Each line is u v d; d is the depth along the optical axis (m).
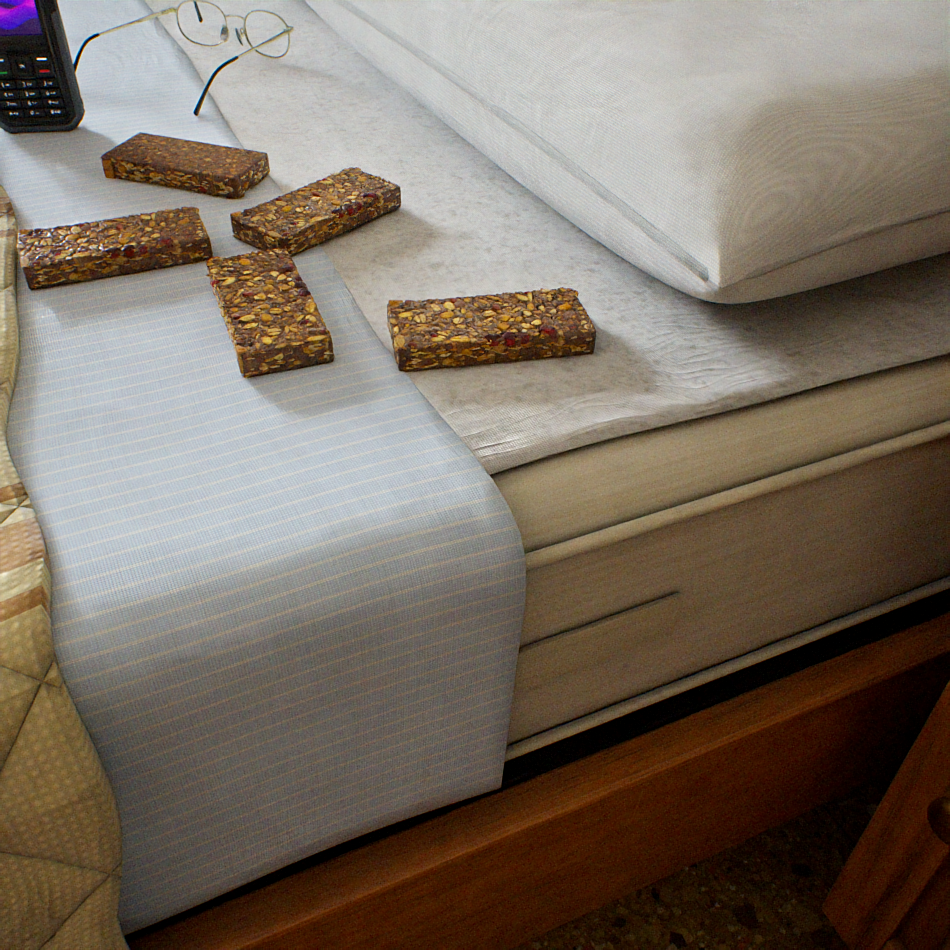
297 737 0.402
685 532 0.447
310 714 0.396
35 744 0.318
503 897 0.525
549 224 0.591
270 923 0.444
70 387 0.448
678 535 0.446
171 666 0.340
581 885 0.561
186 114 0.716
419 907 0.488
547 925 0.577
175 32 0.877
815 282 0.449
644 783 0.510
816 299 0.526
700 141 0.412
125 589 0.345
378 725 0.420
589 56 0.481
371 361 0.469
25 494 0.377
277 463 0.406
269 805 0.421
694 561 0.465
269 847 0.439
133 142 0.636
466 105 0.587
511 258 0.556
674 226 0.420
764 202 0.399
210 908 0.450
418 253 0.559
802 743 0.570
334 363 0.467
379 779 0.445
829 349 0.487
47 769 0.324
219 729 0.376
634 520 0.424
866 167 0.423
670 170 0.419
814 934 0.787
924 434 0.477
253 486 0.393
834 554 0.520
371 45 0.699
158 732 0.359
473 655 0.416
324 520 0.374
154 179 0.616
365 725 0.416
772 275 0.417
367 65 0.816
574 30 0.498
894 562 0.556
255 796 0.414
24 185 0.617
